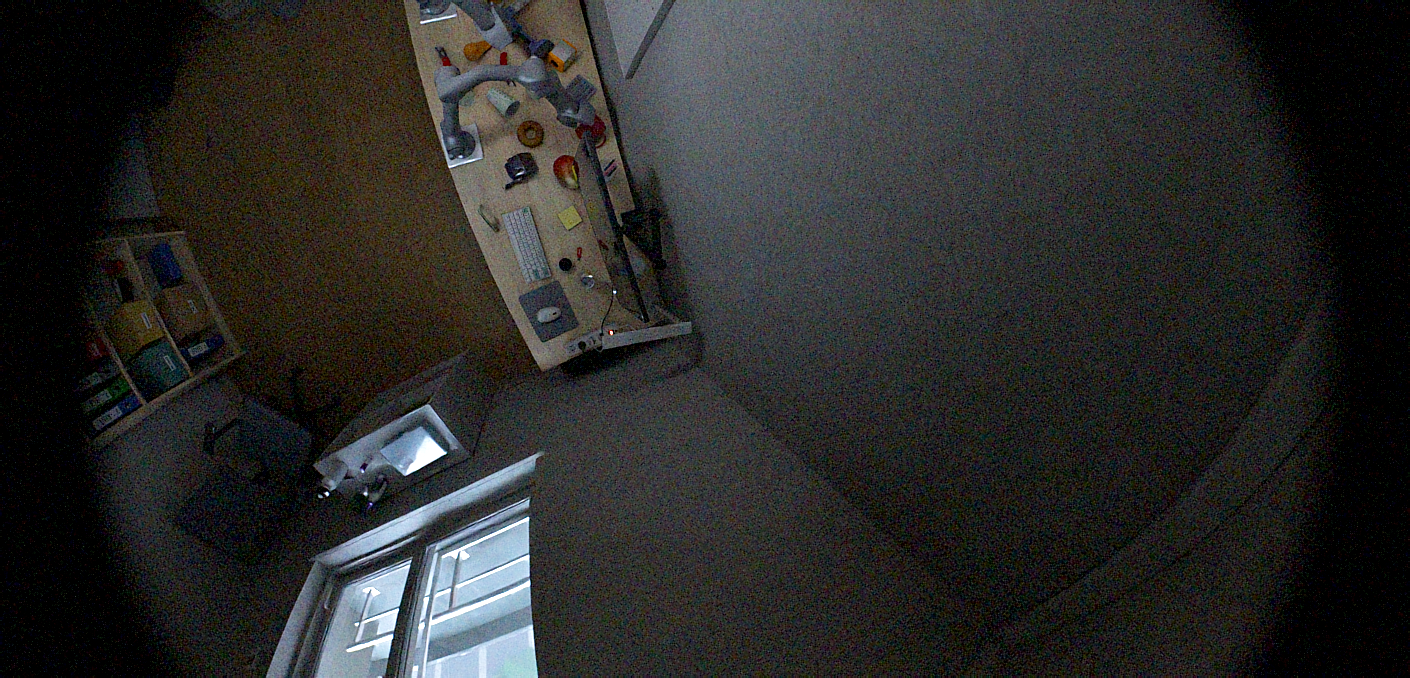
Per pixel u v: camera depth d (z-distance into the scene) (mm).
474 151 796
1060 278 180
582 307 1226
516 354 1776
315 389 1112
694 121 584
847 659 388
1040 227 180
